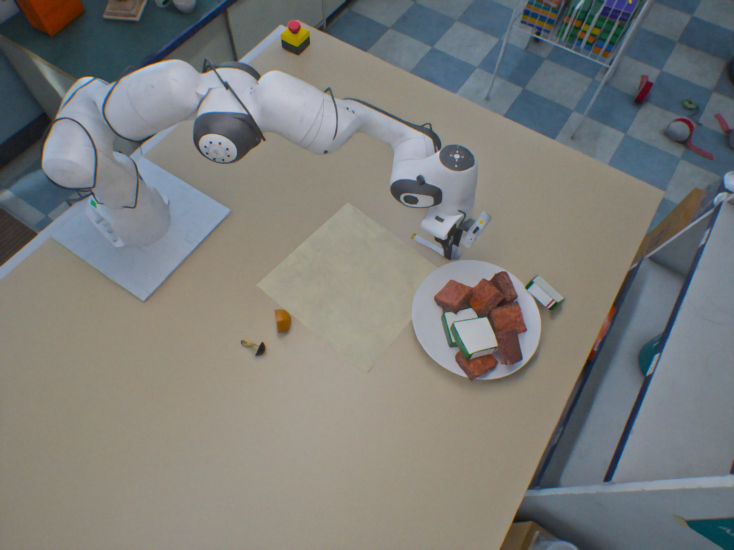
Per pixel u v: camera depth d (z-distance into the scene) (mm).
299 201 1401
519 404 1152
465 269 1267
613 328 1619
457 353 1133
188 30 2162
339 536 1018
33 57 2105
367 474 1074
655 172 2634
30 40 2105
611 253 1347
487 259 1329
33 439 1091
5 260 2292
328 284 1282
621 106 2852
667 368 1195
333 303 1258
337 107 946
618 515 1147
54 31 2116
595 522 1279
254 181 1430
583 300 1280
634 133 2759
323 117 925
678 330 1241
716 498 829
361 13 3178
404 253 1330
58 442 1089
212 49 2392
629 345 1594
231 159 934
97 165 1000
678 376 1187
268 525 1025
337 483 1064
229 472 1069
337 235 1351
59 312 1229
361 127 1039
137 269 1276
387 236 1354
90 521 1021
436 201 1053
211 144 899
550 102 2854
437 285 1246
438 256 1330
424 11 3202
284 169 1452
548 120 2789
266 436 1105
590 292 1291
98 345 1193
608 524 1233
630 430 1126
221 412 1127
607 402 1507
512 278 1253
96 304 1241
